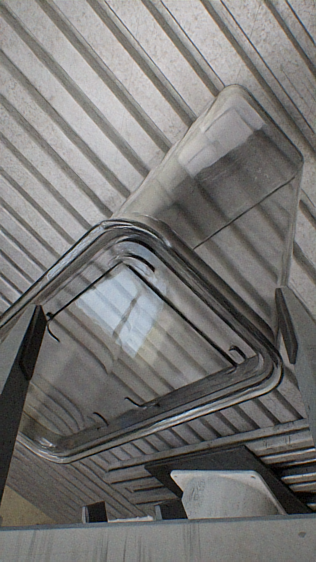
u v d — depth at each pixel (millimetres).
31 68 343
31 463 824
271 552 95
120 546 99
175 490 627
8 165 409
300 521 99
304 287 389
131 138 353
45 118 366
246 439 537
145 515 808
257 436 527
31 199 435
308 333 158
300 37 285
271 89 309
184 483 595
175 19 291
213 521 101
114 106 341
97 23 307
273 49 283
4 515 1247
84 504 867
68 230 435
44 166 397
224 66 299
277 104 304
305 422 490
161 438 629
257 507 527
